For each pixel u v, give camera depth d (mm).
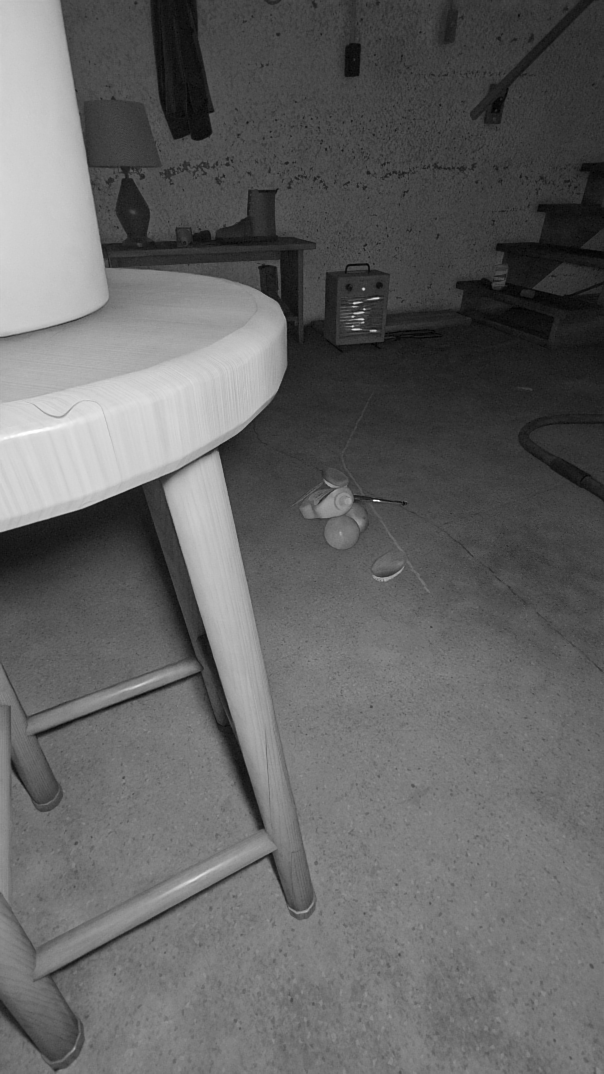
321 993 489
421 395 1869
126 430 149
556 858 586
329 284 2274
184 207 2286
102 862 585
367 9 2096
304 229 2501
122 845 600
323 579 1002
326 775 669
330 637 873
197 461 225
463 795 647
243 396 188
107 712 751
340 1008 480
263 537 1122
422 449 1489
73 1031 443
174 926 534
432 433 1584
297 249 2217
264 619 910
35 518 145
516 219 2818
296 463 1419
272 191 2174
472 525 1157
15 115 168
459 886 563
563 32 2372
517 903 549
